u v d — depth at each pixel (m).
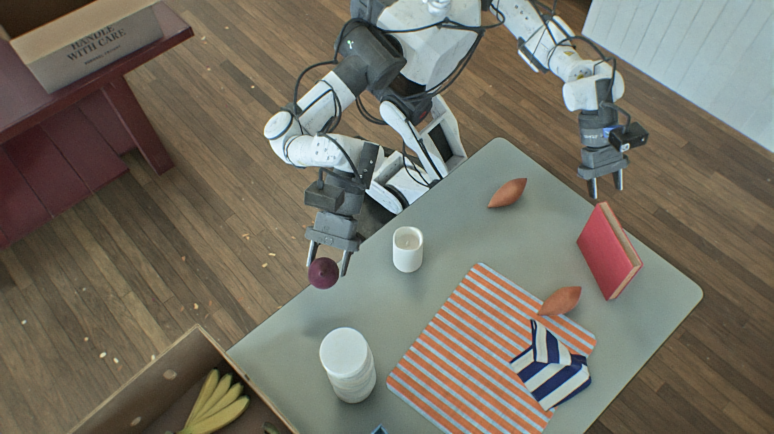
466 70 3.017
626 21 2.880
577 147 2.741
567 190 1.734
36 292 2.409
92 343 2.289
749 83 2.590
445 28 1.442
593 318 1.523
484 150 1.819
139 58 2.044
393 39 1.434
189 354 1.337
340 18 3.247
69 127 2.664
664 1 2.660
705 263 2.412
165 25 2.110
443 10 1.423
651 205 2.565
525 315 1.529
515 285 1.575
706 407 2.111
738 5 2.417
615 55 3.050
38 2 2.036
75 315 2.352
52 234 2.554
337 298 1.569
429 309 1.546
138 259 2.480
